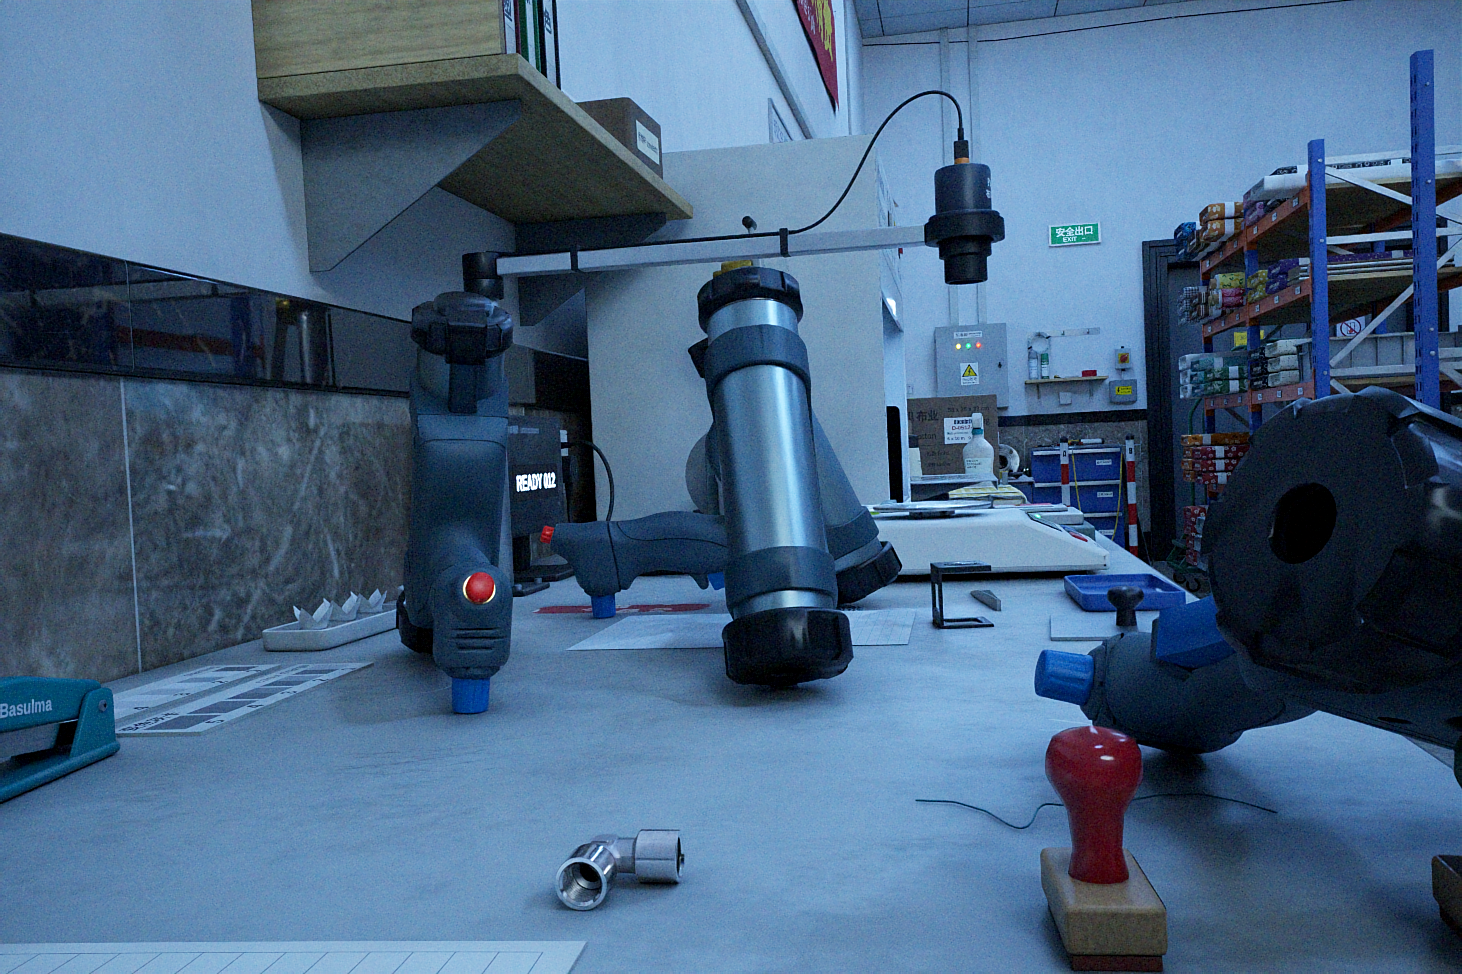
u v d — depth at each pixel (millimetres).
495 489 770
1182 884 368
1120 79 8717
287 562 1062
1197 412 8959
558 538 1014
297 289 1135
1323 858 386
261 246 1080
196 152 995
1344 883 365
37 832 482
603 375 1773
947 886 374
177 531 917
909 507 1209
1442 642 272
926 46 8949
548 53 1258
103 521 841
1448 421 277
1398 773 475
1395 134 8416
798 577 655
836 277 1706
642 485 1769
